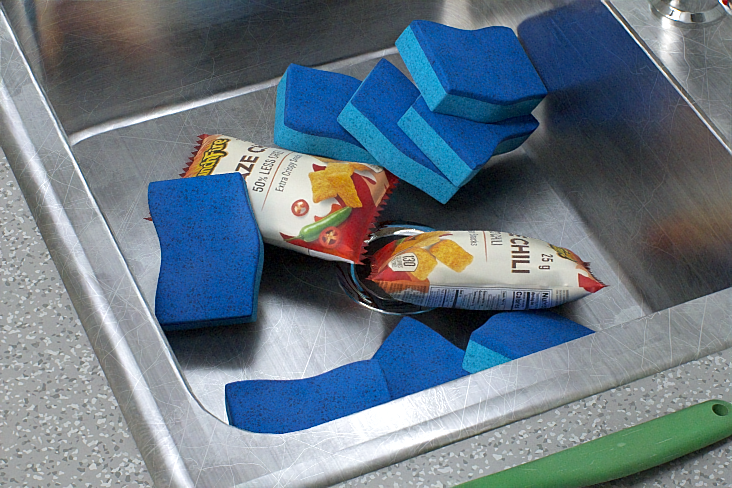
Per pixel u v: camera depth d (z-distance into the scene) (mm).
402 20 1441
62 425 968
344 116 1304
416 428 969
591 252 1304
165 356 1000
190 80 1390
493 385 993
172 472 944
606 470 932
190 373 1216
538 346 1159
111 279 1039
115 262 1048
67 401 980
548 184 1352
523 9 1339
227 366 1221
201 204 1233
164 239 1230
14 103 1140
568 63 1295
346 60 1440
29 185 1087
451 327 1251
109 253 1053
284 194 1262
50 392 984
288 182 1268
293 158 1290
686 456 966
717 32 1208
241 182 1235
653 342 1017
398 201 1335
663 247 1232
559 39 1299
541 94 1327
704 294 1198
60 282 1039
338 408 1131
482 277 1188
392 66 1341
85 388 986
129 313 1021
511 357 1141
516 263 1195
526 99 1318
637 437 949
